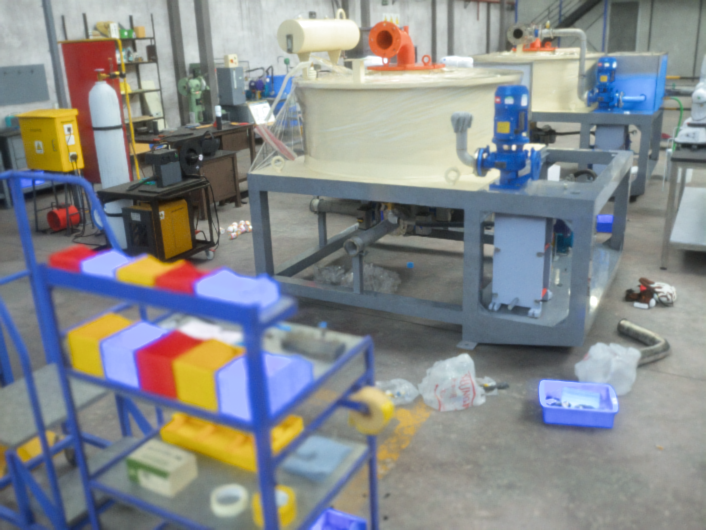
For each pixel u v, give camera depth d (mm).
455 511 2450
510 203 3410
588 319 3576
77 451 1865
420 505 2489
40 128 6051
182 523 1728
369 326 4054
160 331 1898
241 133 7615
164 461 1876
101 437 2998
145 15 9672
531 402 3152
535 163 3421
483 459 2745
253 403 1448
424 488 2583
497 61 6983
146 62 9243
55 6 8342
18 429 2208
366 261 5223
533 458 2736
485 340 3724
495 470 2672
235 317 1398
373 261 5217
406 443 2876
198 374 1556
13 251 5848
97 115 5050
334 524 2202
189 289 1452
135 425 3086
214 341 1710
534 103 6917
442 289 4593
